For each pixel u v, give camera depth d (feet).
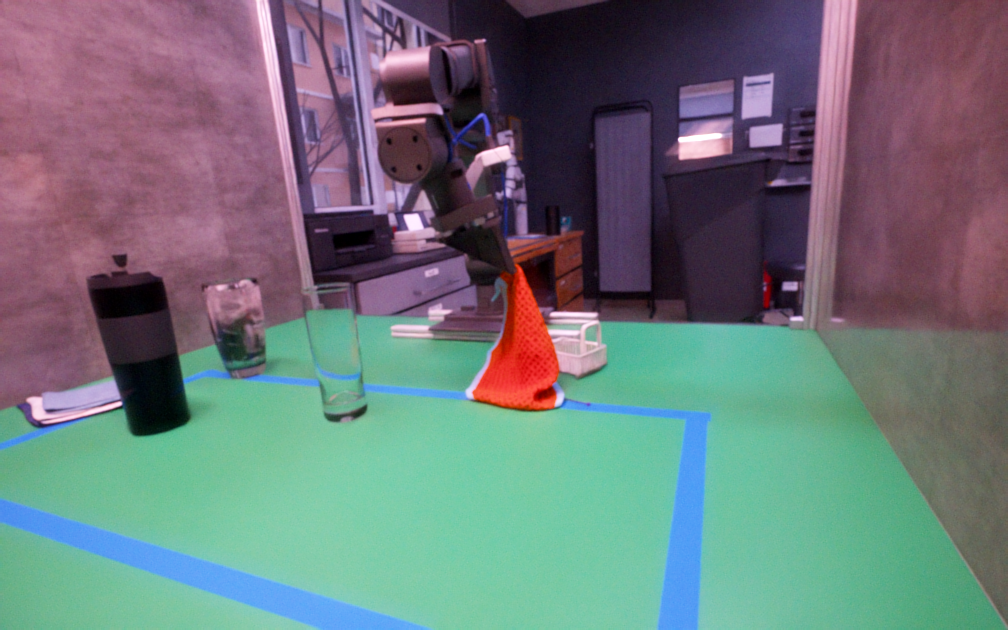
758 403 1.895
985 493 0.989
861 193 1.951
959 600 0.963
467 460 1.619
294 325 3.817
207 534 1.326
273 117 3.776
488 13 12.537
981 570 0.995
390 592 1.081
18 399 2.446
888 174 1.634
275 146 3.800
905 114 1.495
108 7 2.754
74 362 2.654
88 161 2.687
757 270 10.846
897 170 1.550
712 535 1.191
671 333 2.910
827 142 2.558
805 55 12.654
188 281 3.209
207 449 1.824
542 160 15.684
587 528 1.246
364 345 3.105
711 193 10.717
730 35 13.126
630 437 1.698
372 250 6.044
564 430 1.783
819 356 2.360
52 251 2.554
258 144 3.661
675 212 11.168
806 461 1.479
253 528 1.338
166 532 1.347
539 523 1.278
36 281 2.497
